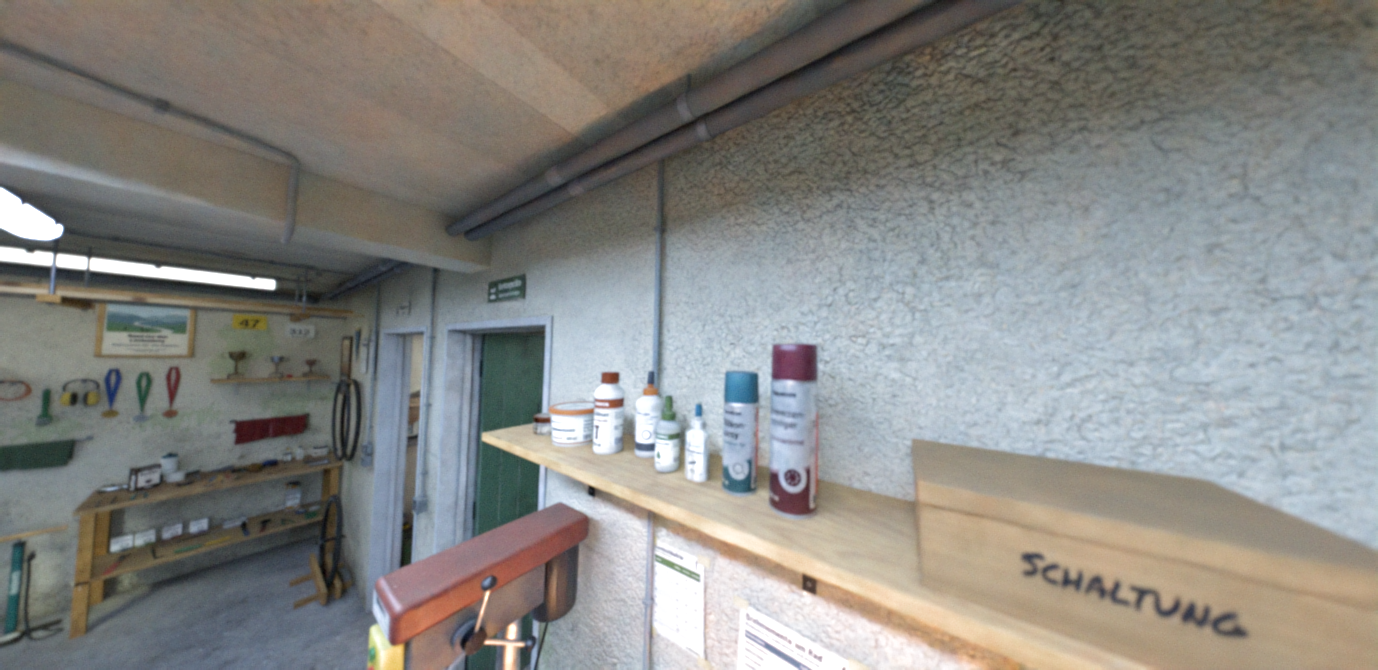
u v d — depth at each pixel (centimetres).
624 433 78.3
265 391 278.9
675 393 71.5
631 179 83.0
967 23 38.3
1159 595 20.8
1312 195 28.7
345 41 50.7
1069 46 38.3
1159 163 34.0
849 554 32.6
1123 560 21.7
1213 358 31.4
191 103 65.1
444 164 84.6
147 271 195.2
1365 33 27.6
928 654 43.4
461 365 157.7
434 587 53.6
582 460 58.8
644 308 78.3
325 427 307.4
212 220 85.9
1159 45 34.3
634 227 81.6
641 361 77.9
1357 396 27.1
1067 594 23.1
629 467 55.7
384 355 222.4
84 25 49.4
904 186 47.7
